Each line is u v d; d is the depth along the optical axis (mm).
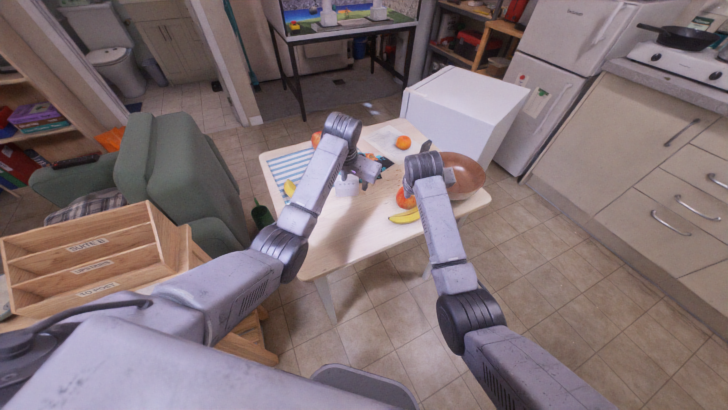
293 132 2333
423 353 1157
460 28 2318
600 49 1216
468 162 835
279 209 764
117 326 102
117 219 537
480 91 1119
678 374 1113
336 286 1362
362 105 2692
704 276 1157
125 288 527
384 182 850
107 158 1126
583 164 1464
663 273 1340
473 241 1568
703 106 975
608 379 1099
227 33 1817
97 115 1825
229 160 2051
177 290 246
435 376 1099
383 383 869
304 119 2439
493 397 296
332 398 88
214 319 254
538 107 1576
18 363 133
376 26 2097
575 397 220
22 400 85
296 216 461
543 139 1635
